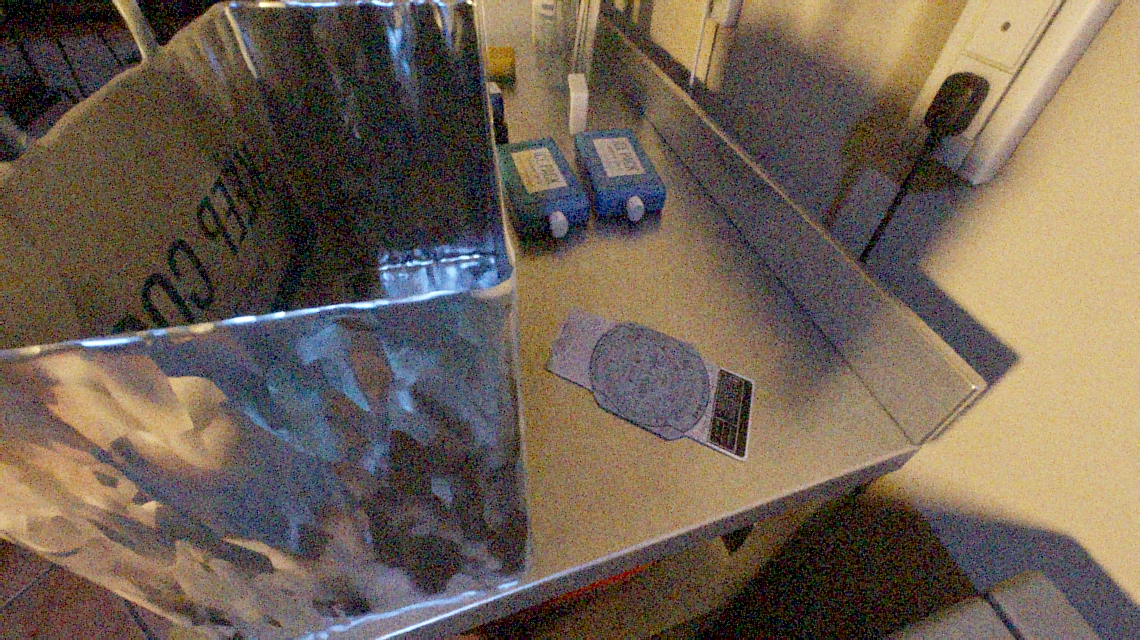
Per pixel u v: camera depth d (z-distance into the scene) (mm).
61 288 156
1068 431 281
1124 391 254
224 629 203
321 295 388
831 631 524
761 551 475
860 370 351
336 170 355
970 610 246
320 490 150
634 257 448
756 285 425
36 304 147
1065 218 269
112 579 154
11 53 3168
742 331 384
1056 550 296
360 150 349
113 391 105
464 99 343
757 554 484
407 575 213
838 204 430
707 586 581
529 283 416
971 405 336
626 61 718
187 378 107
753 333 383
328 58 306
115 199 182
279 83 309
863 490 448
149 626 952
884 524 429
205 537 153
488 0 908
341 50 304
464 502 179
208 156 247
